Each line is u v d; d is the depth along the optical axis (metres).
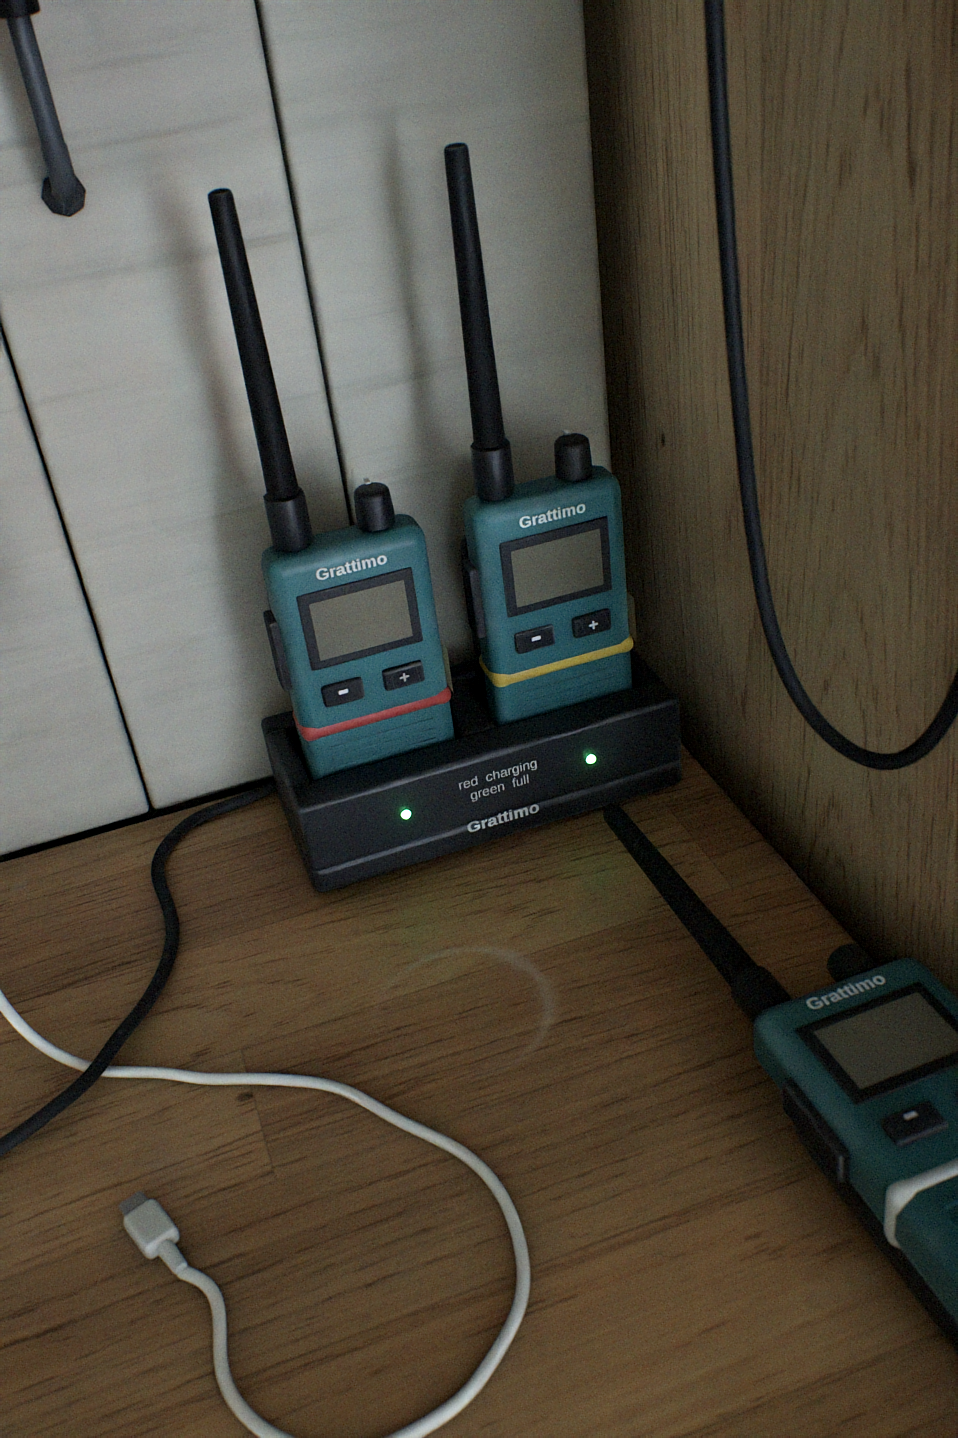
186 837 0.592
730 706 0.582
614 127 0.535
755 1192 0.414
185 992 0.513
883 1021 0.411
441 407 0.557
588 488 0.516
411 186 0.510
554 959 0.505
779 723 0.540
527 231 0.533
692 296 0.511
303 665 0.513
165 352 0.511
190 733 0.595
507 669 0.543
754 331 0.473
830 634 0.480
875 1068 0.397
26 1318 0.409
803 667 0.507
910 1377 0.364
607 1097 0.450
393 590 0.508
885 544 0.430
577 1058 0.465
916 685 0.436
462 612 0.609
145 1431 0.376
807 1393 0.363
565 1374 0.375
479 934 0.521
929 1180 0.366
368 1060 0.475
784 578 0.502
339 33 0.477
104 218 0.482
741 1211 0.410
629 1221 0.411
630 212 0.542
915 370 0.391
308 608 0.501
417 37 0.486
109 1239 0.428
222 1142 0.453
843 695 0.484
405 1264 0.408
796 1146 0.426
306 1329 0.395
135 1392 0.385
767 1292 0.388
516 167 0.519
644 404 0.581
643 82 0.502
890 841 0.481
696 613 0.589
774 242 0.445
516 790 0.551
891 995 0.420
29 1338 0.403
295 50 0.475
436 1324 0.391
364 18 0.477
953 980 0.466
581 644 0.549
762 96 0.428
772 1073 0.418
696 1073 0.454
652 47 0.488
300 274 0.513
